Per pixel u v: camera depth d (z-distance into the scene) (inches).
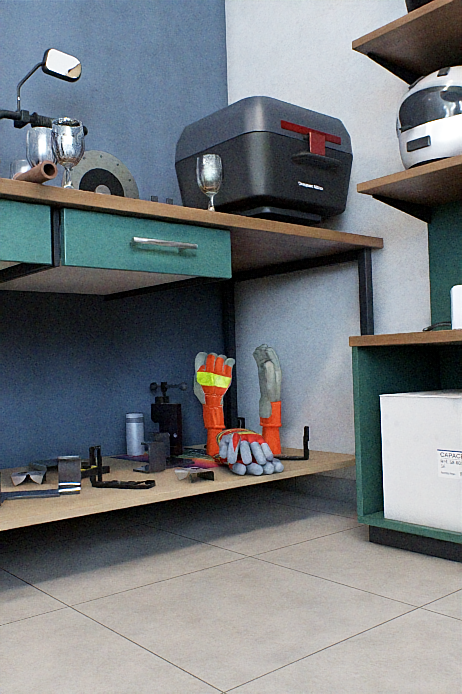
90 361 83.98
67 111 83.36
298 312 89.41
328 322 85.38
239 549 62.96
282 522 73.11
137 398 88.16
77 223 54.19
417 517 59.68
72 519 77.50
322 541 64.92
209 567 57.64
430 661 38.56
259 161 68.98
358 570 55.64
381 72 78.95
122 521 75.77
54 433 80.51
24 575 56.90
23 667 39.30
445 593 49.62
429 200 70.00
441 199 69.71
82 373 83.21
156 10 92.69
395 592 50.14
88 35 85.70
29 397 78.69
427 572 54.60
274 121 69.40
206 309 96.17
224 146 71.50
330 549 62.09
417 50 66.81
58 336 81.36
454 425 56.85
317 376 86.84
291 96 90.28
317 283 86.79
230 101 99.99
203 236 62.45
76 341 82.86
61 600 50.49
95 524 74.69
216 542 65.67
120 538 68.27
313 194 73.60
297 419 89.61
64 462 62.05
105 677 37.74
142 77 90.74
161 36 93.05
